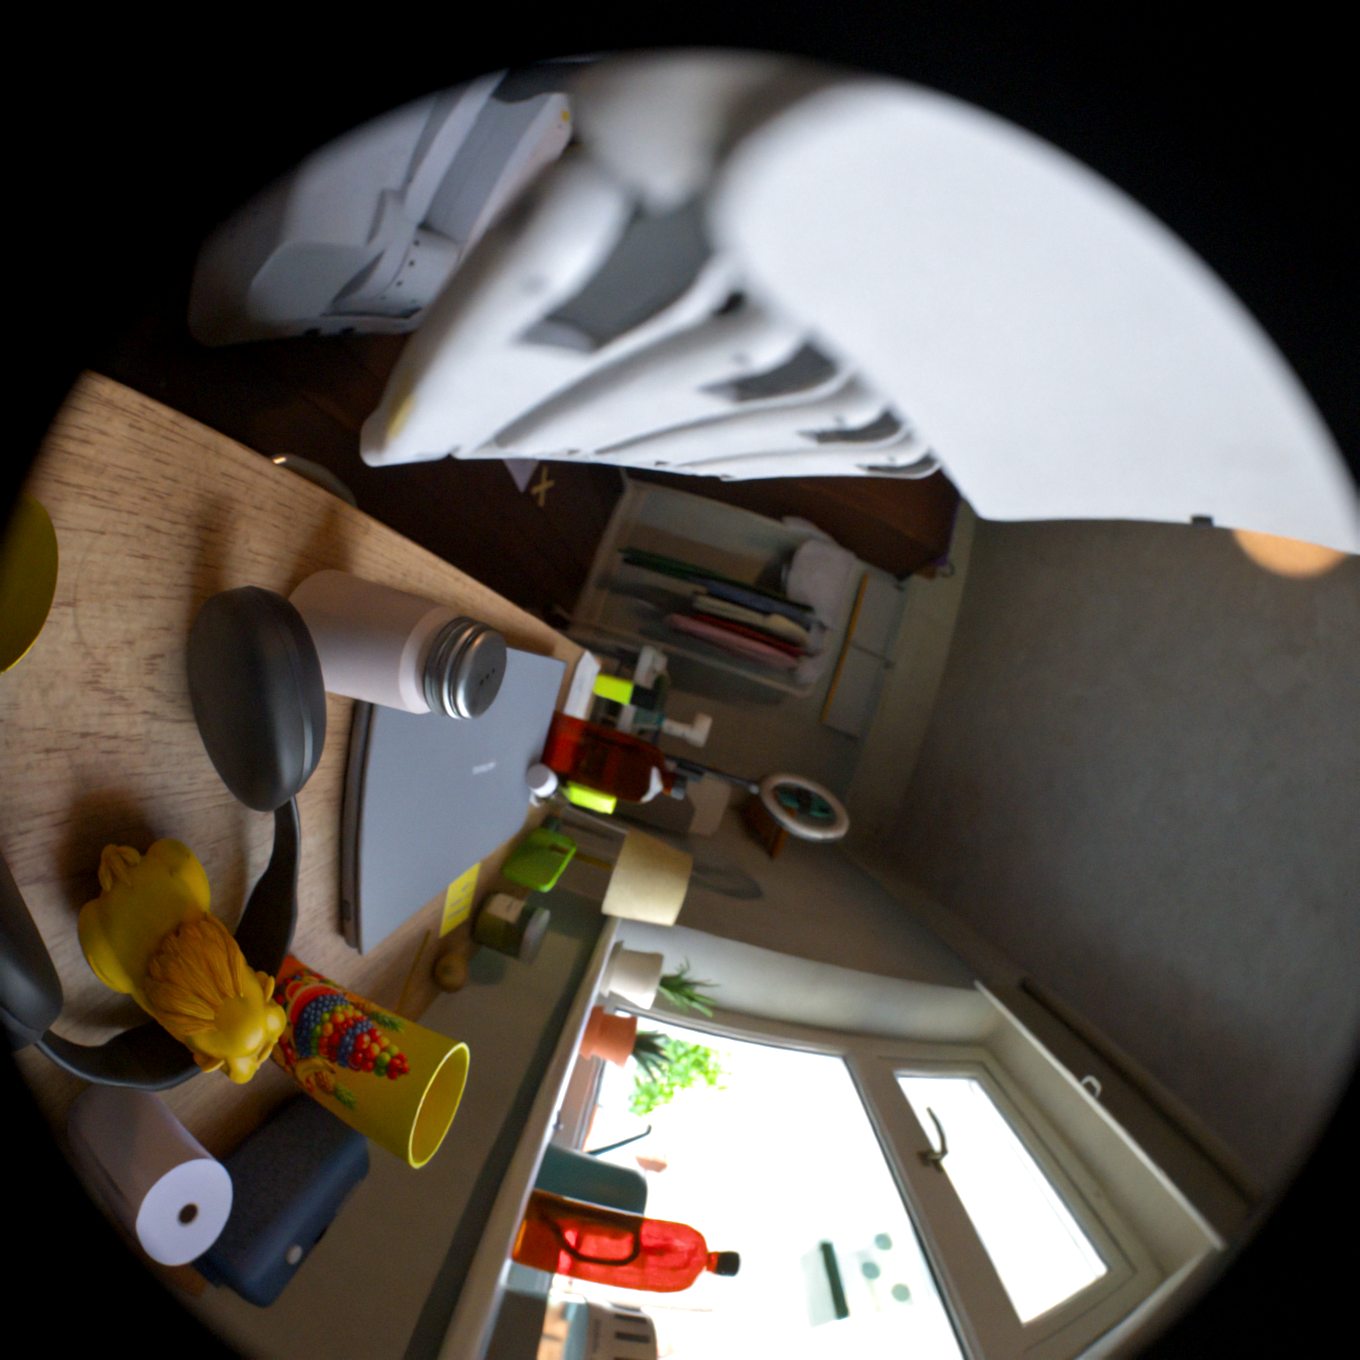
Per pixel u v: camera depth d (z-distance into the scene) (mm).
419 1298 111
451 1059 200
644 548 2513
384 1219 163
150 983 50
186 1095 72
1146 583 942
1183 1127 272
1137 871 881
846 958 1008
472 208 178
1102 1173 384
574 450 56
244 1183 73
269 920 135
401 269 196
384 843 237
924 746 2634
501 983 542
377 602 131
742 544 2506
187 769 94
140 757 68
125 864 54
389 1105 130
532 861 627
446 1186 225
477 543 1275
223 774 97
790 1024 971
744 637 2293
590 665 677
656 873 706
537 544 1720
